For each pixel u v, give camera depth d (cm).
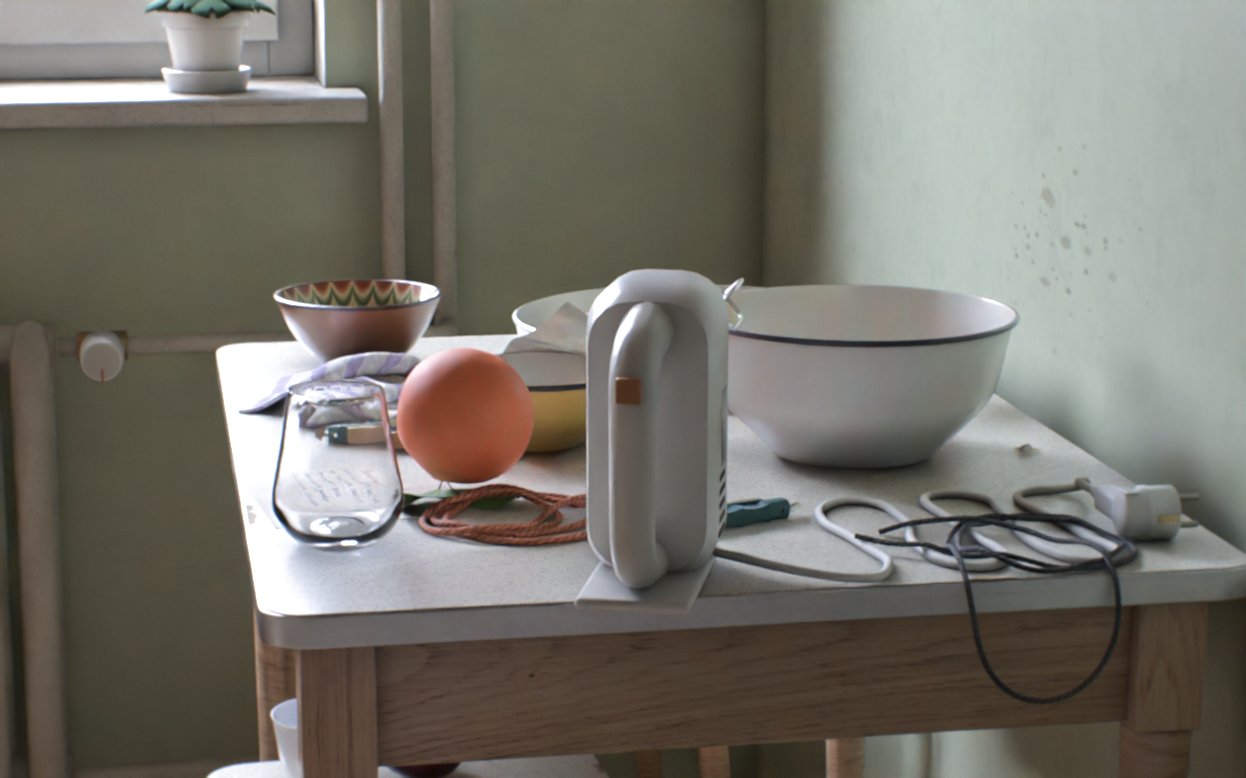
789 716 171.6
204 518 309.1
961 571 166.9
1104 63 201.2
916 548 172.9
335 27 300.4
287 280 305.2
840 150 278.3
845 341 187.9
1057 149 212.2
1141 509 175.0
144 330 303.3
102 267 301.0
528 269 310.3
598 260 311.7
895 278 259.6
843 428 191.6
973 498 187.0
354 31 300.9
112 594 308.9
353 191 304.6
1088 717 175.6
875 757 273.3
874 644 171.7
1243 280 177.1
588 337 162.9
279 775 218.1
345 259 306.0
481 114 305.5
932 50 244.7
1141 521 175.0
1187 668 174.6
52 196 298.3
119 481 306.4
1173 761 175.9
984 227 231.4
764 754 323.8
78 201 299.0
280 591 164.0
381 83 297.4
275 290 305.2
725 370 167.2
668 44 307.9
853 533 178.2
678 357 162.1
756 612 164.4
